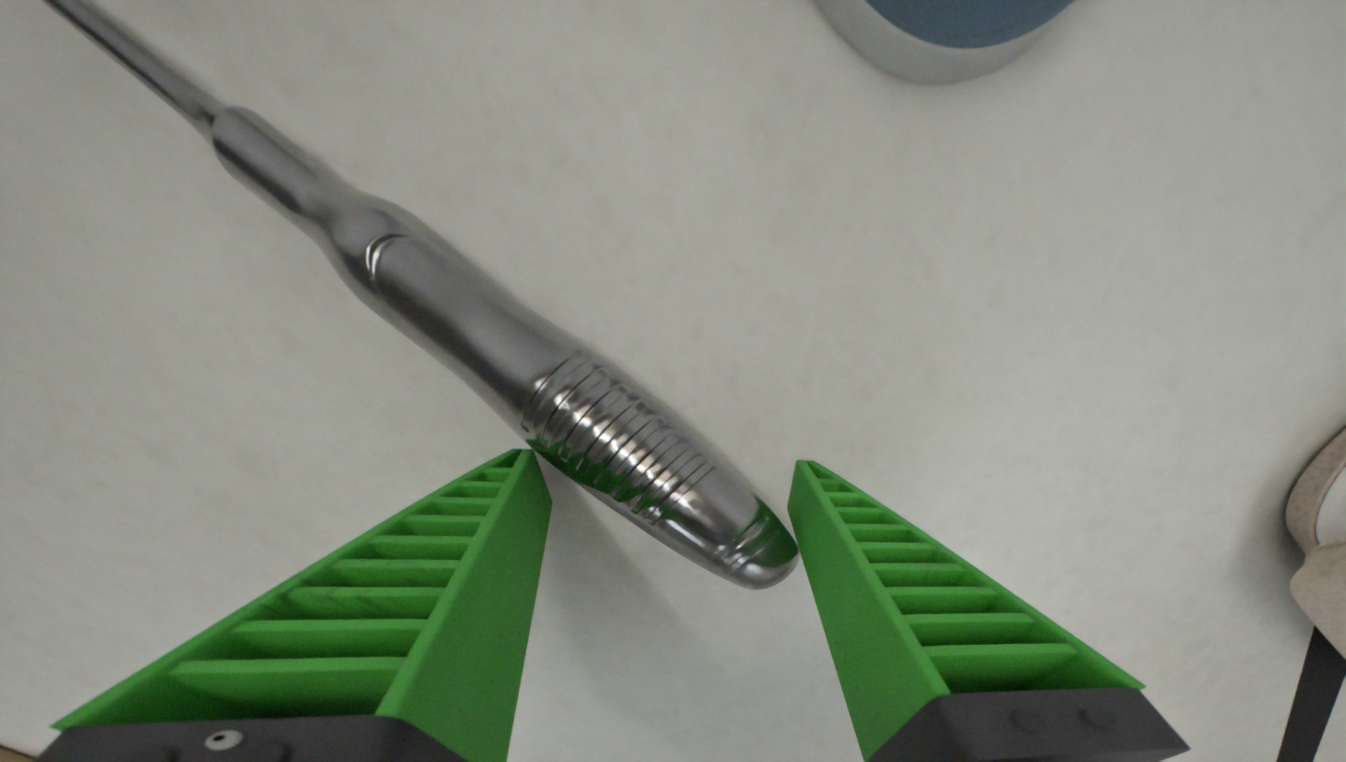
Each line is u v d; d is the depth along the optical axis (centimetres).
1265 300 11.5
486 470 9.4
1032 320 11.0
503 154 8.3
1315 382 13.0
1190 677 20.3
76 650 12.5
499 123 8.0
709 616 14.8
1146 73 8.8
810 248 9.7
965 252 10.1
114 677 13.1
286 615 6.2
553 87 7.9
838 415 11.7
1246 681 21.1
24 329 8.7
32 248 8.1
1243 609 18.2
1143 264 10.7
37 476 10.1
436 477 11.2
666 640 15.1
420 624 5.9
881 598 7.2
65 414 9.5
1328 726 24.6
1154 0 8.3
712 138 8.5
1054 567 15.6
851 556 8.2
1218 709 22.1
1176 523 15.2
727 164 8.7
